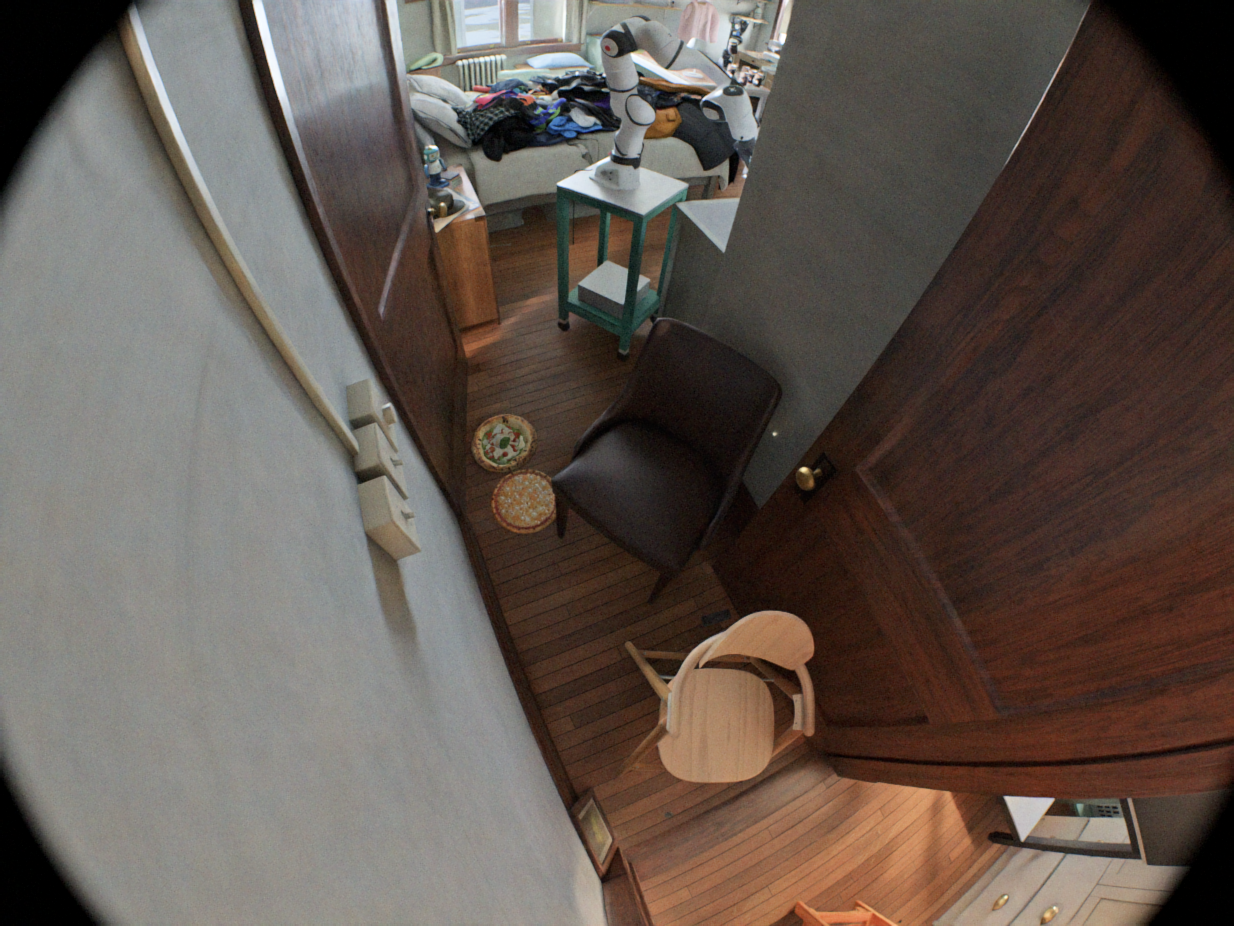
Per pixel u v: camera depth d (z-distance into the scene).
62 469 0.095
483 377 2.224
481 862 0.382
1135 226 0.265
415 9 2.919
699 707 1.192
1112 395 0.377
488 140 2.170
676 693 0.988
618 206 1.587
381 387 0.892
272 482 0.300
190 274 0.214
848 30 0.582
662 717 1.171
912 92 0.556
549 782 1.134
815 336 1.116
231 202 0.281
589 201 1.637
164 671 0.127
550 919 0.469
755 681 1.238
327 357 0.540
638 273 1.842
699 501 1.453
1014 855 1.197
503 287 2.556
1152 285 0.275
